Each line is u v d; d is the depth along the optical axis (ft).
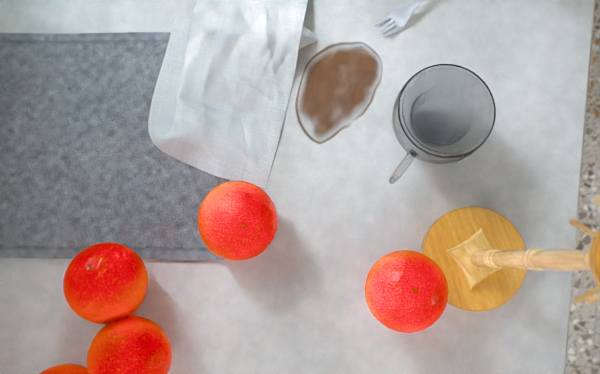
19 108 2.057
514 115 2.036
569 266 1.198
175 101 2.047
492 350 1.925
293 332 1.944
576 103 2.038
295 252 1.982
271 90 2.055
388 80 2.062
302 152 2.030
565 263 1.208
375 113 2.046
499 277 1.906
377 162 2.021
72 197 2.009
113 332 1.747
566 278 1.954
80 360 1.944
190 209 1.996
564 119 2.031
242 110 2.045
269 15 2.058
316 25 2.095
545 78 2.053
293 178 2.018
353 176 2.015
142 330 1.767
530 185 2.000
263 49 2.033
